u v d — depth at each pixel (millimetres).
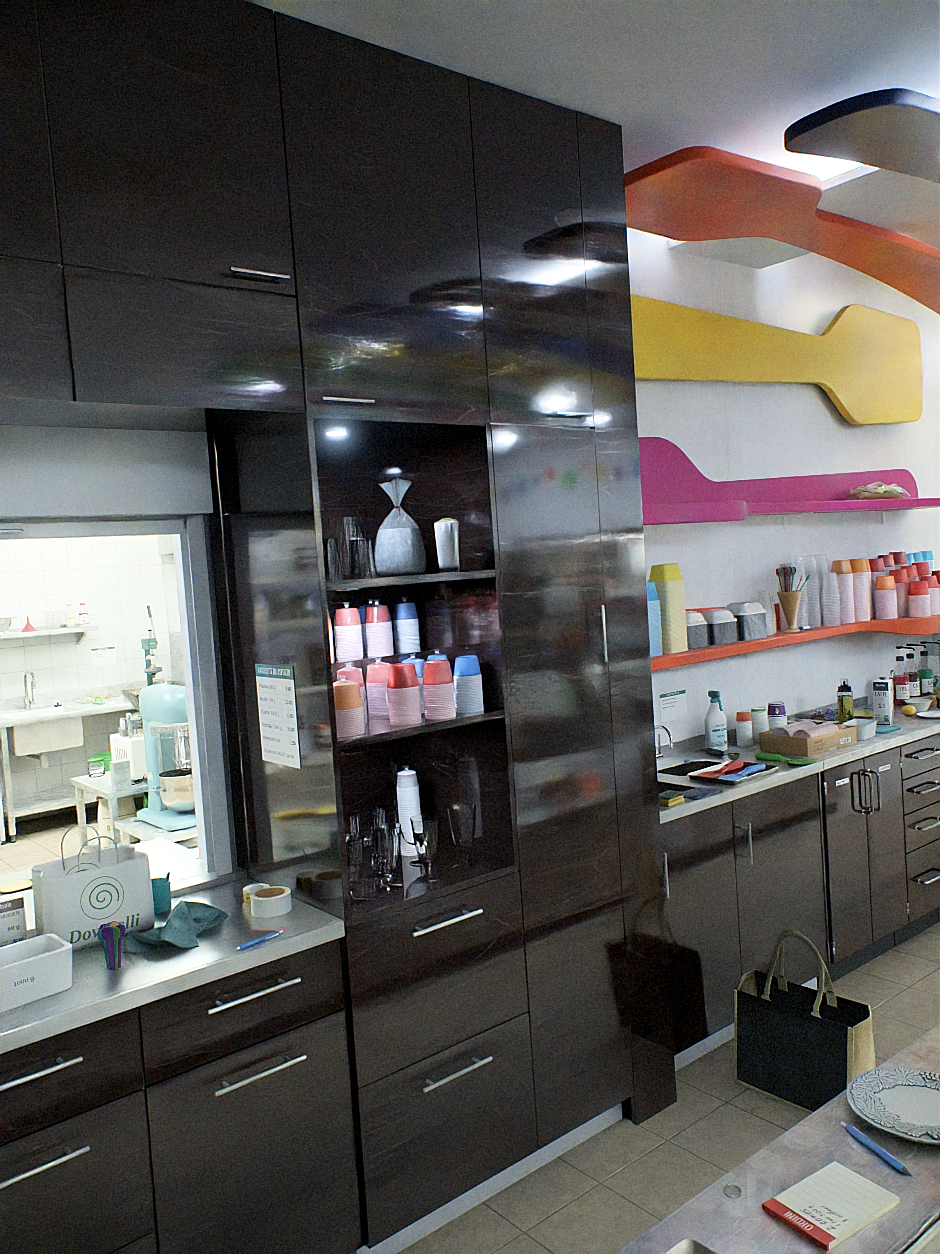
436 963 2677
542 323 2914
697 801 3445
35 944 2252
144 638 8302
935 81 3008
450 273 2699
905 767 4348
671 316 4065
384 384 2565
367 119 2531
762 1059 3299
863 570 4810
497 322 2805
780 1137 1486
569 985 2993
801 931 3878
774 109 3111
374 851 3085
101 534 2658
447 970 2701
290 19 2393
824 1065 3121
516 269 2850
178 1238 2249
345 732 2540
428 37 2549
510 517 2839
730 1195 1356
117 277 2133
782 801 3798
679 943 3416
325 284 2454
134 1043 2183
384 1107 2573
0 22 1991
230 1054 2327
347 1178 2527
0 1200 2016
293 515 2515
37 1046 2057
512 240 2840
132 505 2631
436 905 2676
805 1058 3169
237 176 2307
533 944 2900
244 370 2318
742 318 4517
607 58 2719
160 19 2194
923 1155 1425
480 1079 2775
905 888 4348
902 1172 1387
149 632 8246
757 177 3304
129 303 2149
